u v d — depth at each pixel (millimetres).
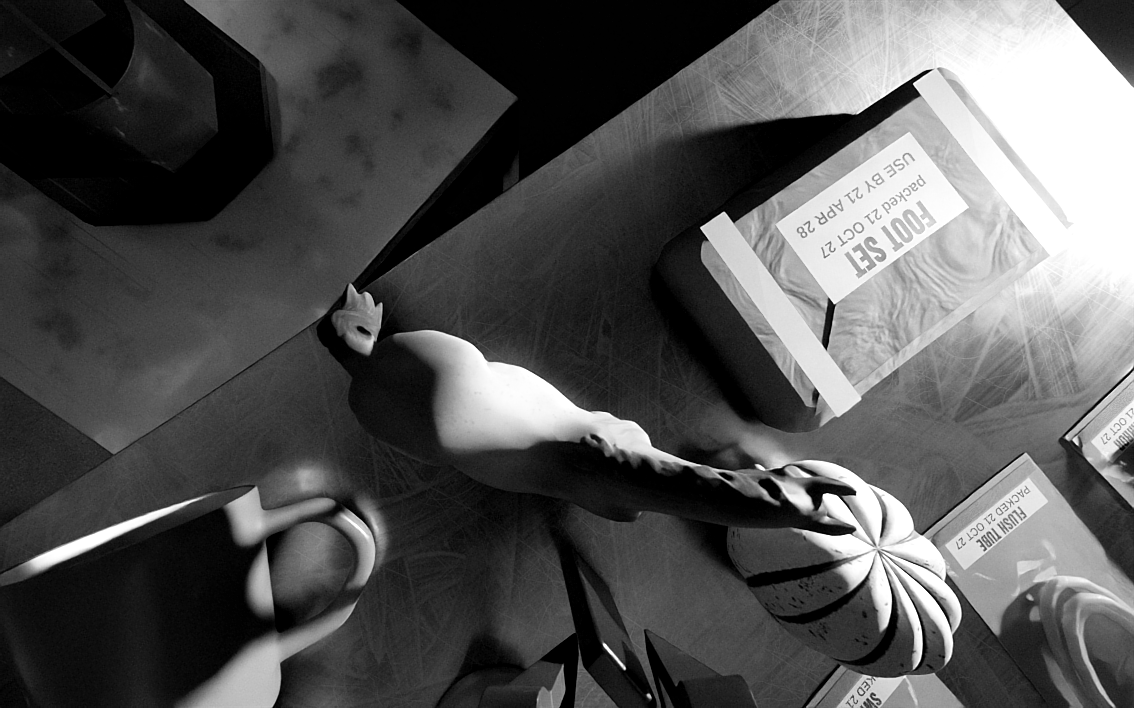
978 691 283
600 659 169
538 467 157
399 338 166
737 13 1359
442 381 151
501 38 1281
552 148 1256
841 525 136
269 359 268
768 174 283
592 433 157
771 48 323
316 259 386
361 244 391
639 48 1317
